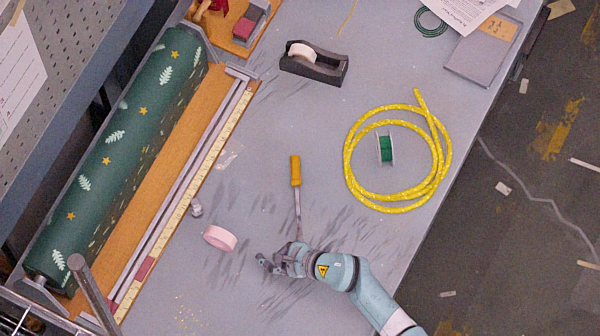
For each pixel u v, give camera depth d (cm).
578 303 393.1
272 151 314.3
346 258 277.6
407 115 317.2
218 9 319.5
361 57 323.0
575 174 408.1
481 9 325.2
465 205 404.9
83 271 203.0
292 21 326.8
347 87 320.1
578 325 390.6
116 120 300.0
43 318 300.3
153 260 302.1
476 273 397.0
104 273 302.6
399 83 320.3
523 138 412.7
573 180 407.4
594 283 395.3
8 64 257.1
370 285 275.3
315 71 316.3
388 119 315.8
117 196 298.3
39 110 280.5
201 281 302.9
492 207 404.6
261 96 319.5
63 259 288.8
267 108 318.4
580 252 398.9
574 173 408.2
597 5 429.4
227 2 319.0
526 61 422.4
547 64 421.9
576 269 397.0
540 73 420.8
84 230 291.7
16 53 258.3
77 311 299.4
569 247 399.5
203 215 308.5
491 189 406.7
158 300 301.4
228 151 314.5
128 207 308.4
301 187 310.9
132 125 299.0
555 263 397.8
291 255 286.1
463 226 402.5
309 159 313.5
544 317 391.7
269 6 322.2
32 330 391.5
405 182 311.0
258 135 315.9
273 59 323.1
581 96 417.7
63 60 280.9
